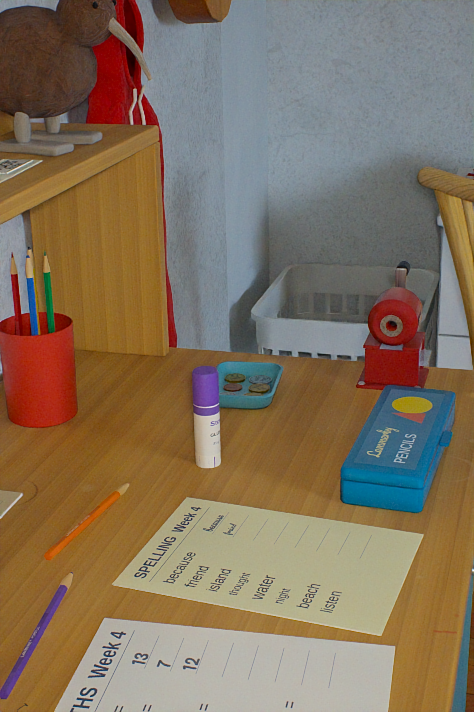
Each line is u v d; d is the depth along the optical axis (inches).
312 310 98.39
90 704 28.46
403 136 92.29
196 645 30.72
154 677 29.44
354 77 91.68
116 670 29.75
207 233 80.25
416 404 42.63
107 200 49.86
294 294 97.29
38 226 51.20
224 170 83.29
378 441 39.62
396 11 89.02
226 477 40.27
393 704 28.29
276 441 43.03
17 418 44.69
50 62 41.31
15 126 42.85
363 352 82.77
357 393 47.31
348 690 28.76
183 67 72.32
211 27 77.53
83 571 34.52
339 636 31.06
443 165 92.26
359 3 89.55
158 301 50.93
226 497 38.85
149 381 49.08
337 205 95.79
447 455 41.57
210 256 81.41
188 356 51.88
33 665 30.12
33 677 29.63
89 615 32.28
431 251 95.03
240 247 89.37
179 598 33.01
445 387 47.73
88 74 42.41
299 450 42.24
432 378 48.71
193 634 31.20
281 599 32.75
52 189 38.65
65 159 41.64
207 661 30.03
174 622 31.86
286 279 95.18
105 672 29.68
